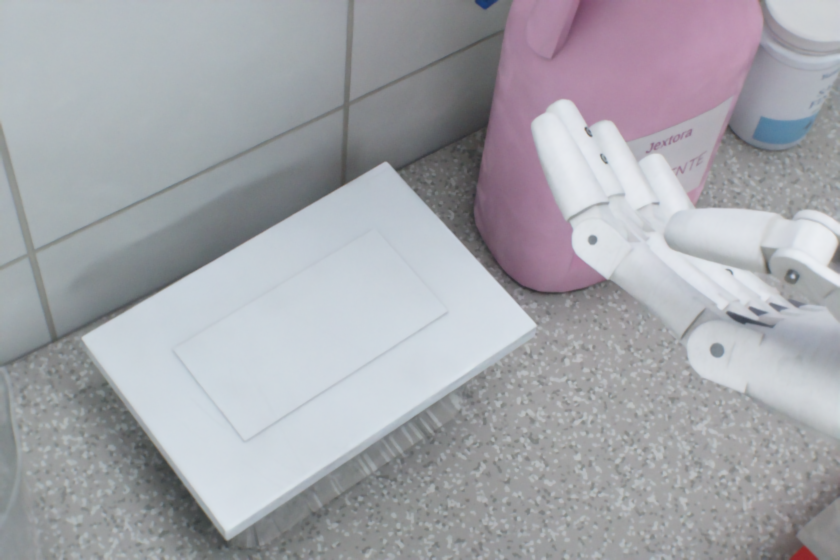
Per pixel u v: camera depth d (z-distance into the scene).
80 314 0.879
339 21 0.810
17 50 0.681
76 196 0.790
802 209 0.976
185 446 0.742
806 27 0.907
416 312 0.792
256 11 0.762
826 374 0.370
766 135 0.985
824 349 0.372
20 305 0.835
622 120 0.779
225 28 0.757
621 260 0.397
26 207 0.772
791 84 0.939
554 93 0.772
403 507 0.841
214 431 0.747
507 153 0.848
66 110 0.733
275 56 0.800
